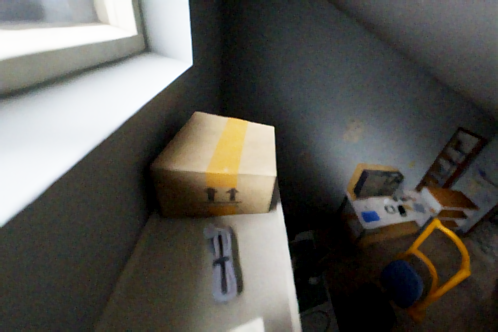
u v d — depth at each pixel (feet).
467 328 7.732
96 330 0.747
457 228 13.351
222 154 1.296
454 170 14.928
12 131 0.614
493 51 2.471
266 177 1.324
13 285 0.472
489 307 9.175
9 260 0.460
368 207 8.074
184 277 0.993
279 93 4.759
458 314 8.110
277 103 4.888
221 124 1.616
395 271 5.652
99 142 0.724
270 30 3.917
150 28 1.604
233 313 0.956
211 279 1.034
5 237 0.449
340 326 5.935
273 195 1.742
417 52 4.518
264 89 4.548
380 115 6.778
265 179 1.330
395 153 8.644
